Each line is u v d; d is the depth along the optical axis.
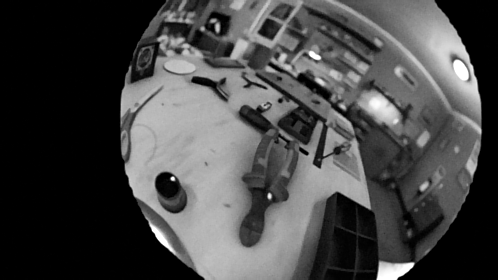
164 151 0.111
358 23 2.037
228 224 0.104
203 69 0.329
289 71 2.053
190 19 1.874
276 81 0.569
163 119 0.137
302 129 0.373
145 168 0.074
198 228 0.079
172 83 0.201
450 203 0.895
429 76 1.885
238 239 0.096
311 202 0.192
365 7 1.584
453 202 0.822
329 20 2.157
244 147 0.210
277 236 0.122
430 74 1.808
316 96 0.783
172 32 1.810
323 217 0.177
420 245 0.874
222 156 0.170
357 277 0.088
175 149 0.126
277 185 0.160
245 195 0.146
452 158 1.414
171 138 0.131
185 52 1.220
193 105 0.204
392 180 2.399
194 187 0.111
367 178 2.336
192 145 0.149
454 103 1.551
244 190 0.151
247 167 0.183
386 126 2.300
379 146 2.150
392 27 1.601
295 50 2.444
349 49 2.258
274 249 0.105
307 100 0.592
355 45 2.203
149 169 0.078
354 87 2.338
